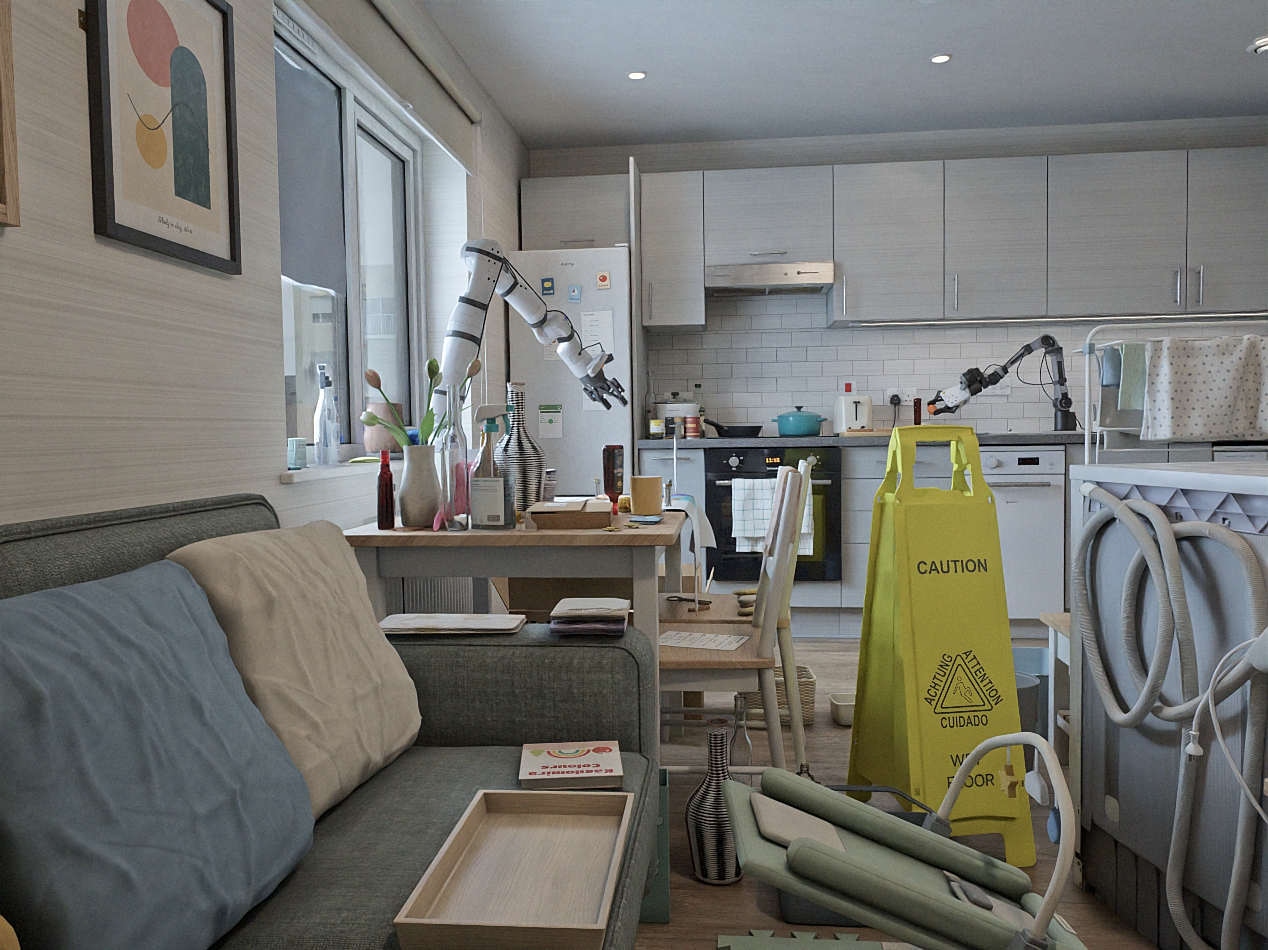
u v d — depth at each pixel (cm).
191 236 177.6
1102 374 295.3
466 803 130.6
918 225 433.3
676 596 277.8
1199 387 265.3
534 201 451.5
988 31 346.0
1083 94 414.1
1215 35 352.7
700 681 207.8
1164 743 167.3
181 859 89.3
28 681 84.0
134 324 162.4
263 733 110.7
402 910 94.9
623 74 382.7
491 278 253.7
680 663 206.0
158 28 168.0
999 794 204.7
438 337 370.8
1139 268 424.1
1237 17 337.2
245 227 199.8
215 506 144.7
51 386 142.4
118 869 83.6
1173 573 156.1
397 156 349.7
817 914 181.1
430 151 367.7
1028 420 463.4
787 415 450.1
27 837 80.5
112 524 121.2
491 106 407.4
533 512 209.8
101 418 153.6
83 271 149.7
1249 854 147.2
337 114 291.8
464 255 254.8
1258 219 417.9
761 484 410.2
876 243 435.7
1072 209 426.0
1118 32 348.6
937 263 433.2
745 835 134.2
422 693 162.6
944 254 432.9
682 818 232.2
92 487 151.3
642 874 123.9
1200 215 420.4
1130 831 177.0
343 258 292.4
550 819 123.4
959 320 440.1
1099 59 374.4
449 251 368.8
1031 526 409.0
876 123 449.7
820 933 178.7
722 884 198.4
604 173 480.4
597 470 422.2
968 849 154.8
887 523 219.8
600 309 418.7
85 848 82.7
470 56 361.9
